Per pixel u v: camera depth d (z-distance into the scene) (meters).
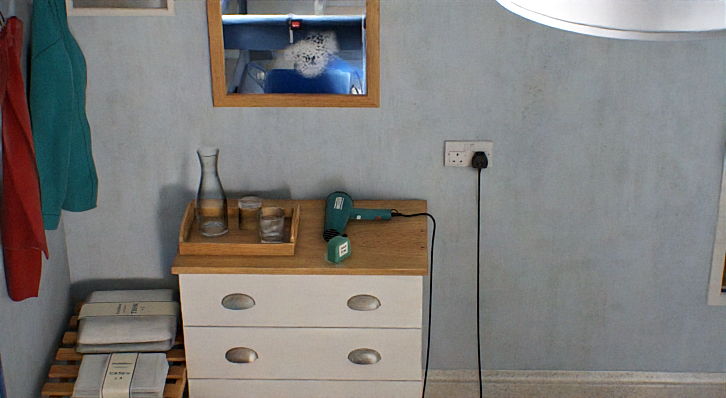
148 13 4.046
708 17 1.617
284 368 4.120
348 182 4.310
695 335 4.537
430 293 4.336
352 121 4.213
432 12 4.044
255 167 4.295
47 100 3.897
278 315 4.034
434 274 4.456
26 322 3.989
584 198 4.314
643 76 4.119
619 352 4.576
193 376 4.142
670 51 4.080
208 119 4.224
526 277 4.452
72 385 4.047
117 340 4.167
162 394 3.978
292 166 4.290
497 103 4.172
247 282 3.984
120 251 4.449
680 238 4.370
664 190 4.293
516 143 4.232
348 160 4.275
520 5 1.701
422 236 4.097
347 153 4.264
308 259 3.983
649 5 1.609
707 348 4.559
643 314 4.505
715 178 4.269
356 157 4.270
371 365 4.106
